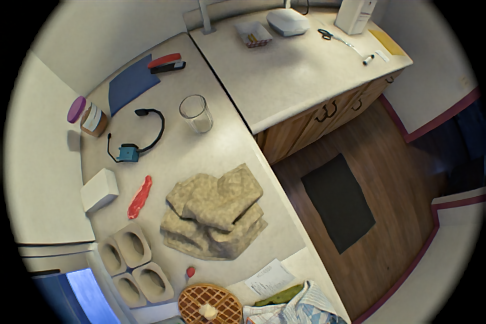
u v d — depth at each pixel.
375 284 1.024
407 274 0.936
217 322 0.295
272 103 0.463
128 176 0.416
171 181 0.410
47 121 0.268
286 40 0.547
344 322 0.246
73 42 0.269
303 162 1.385
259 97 0.469
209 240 0.363
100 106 0.497
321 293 0.303
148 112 0.470
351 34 0.588
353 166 1.362
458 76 0.383
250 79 0.489
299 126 0.686
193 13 0.509
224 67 0.506
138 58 0.558
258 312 0.283
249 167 0.416
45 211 0.195
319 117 0.716
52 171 0.269
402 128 1.403
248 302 0.323
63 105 0.367
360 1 0.372
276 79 0.487
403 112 1.303
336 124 1.130
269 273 0.344
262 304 0.304
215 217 0.320
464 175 0.788
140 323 0.282
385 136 1.438
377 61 0.536
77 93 0.474
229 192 0.390
